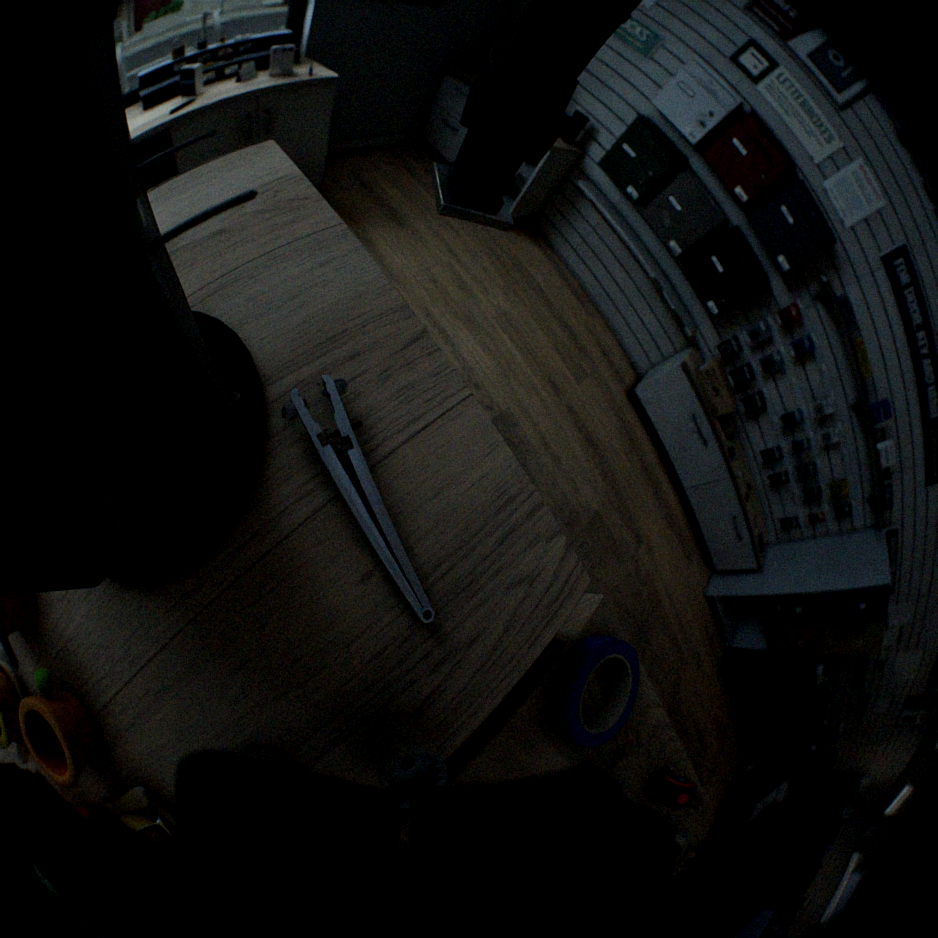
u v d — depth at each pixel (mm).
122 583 116
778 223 651
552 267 1735
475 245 1520
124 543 95
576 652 283
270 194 192
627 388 1764
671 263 1286
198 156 583
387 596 179
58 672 75
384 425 197
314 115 768
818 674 996
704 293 1149
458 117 1238
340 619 166
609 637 291
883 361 506
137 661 110
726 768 1765
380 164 1415
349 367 195
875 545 721
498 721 257
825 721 1141
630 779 290
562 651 286
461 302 1396
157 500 100
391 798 68
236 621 143
